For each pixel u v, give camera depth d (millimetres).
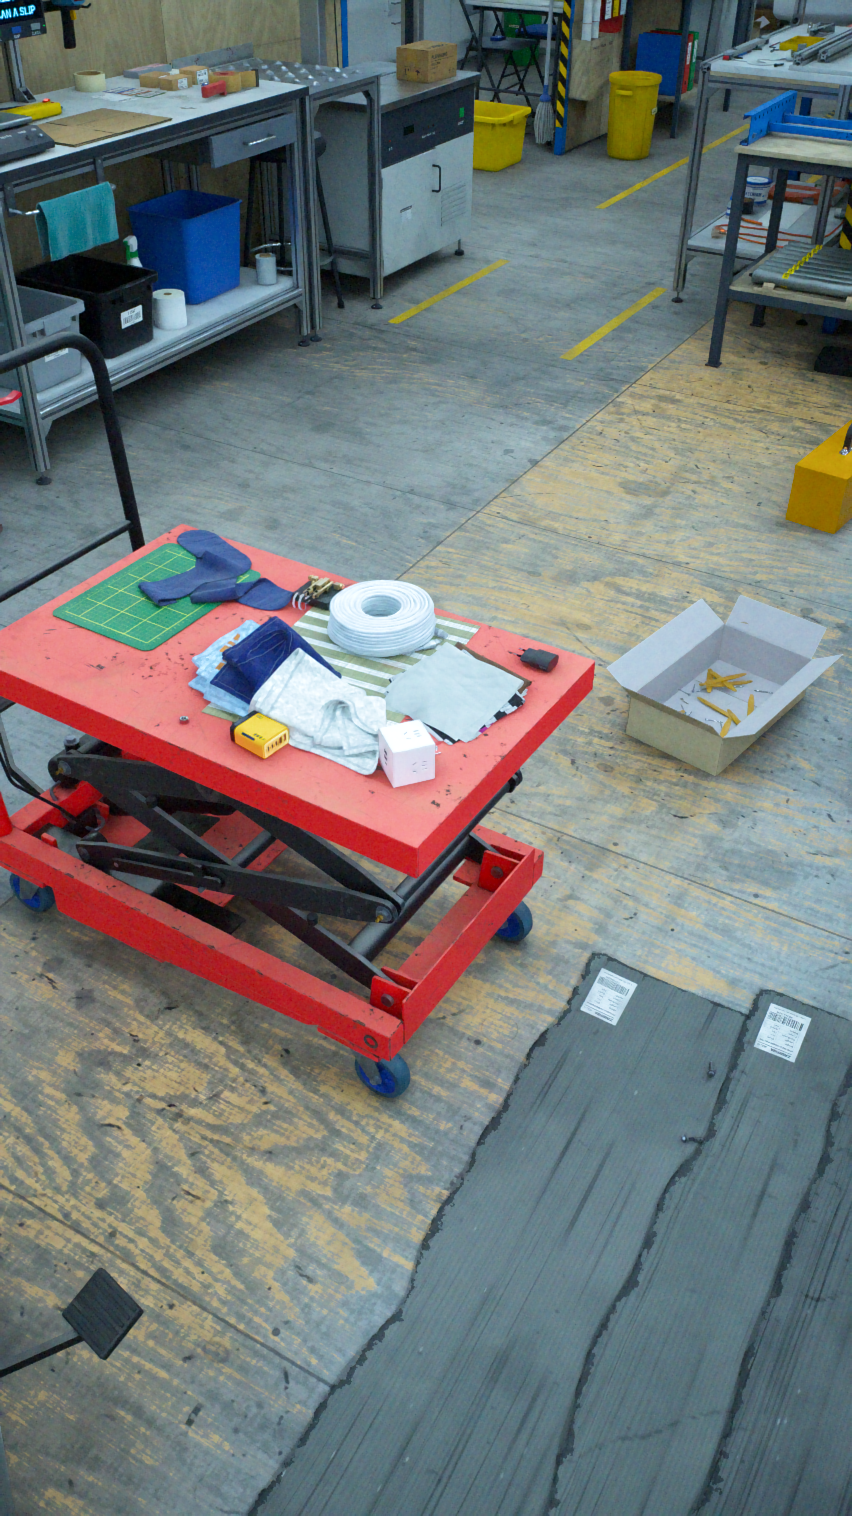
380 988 1994
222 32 4964
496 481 3951
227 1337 1771
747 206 5471
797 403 4472
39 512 3757
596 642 3215
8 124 3477
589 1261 1864
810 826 2653
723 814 2681
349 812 1703
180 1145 2020
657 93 7200
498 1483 1619
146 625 2070
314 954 2351
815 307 4451
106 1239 1888
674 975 2317
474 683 1919
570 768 2802
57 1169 1983
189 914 2145
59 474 3963
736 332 5048
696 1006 2255
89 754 2097
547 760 2824
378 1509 1594
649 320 5152
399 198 5173
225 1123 2053
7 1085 2109
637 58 7735
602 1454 1645
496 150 7020
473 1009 2249
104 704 1896
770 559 3568
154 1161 1996
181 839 2098
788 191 5730
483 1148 2016
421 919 2426
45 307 3962
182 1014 2234
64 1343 1533
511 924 2346
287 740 1816
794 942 2386
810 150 4259
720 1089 2108
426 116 5178
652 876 2527
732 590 3428
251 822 2513
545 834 2625
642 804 2705
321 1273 1848
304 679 1867
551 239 6056
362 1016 1970
